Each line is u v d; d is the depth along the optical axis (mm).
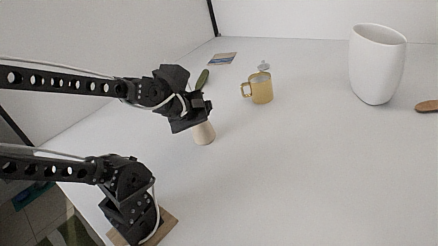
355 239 464
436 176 523
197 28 1530
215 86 1091
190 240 543
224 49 1427
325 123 737
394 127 660
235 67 1198
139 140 898
